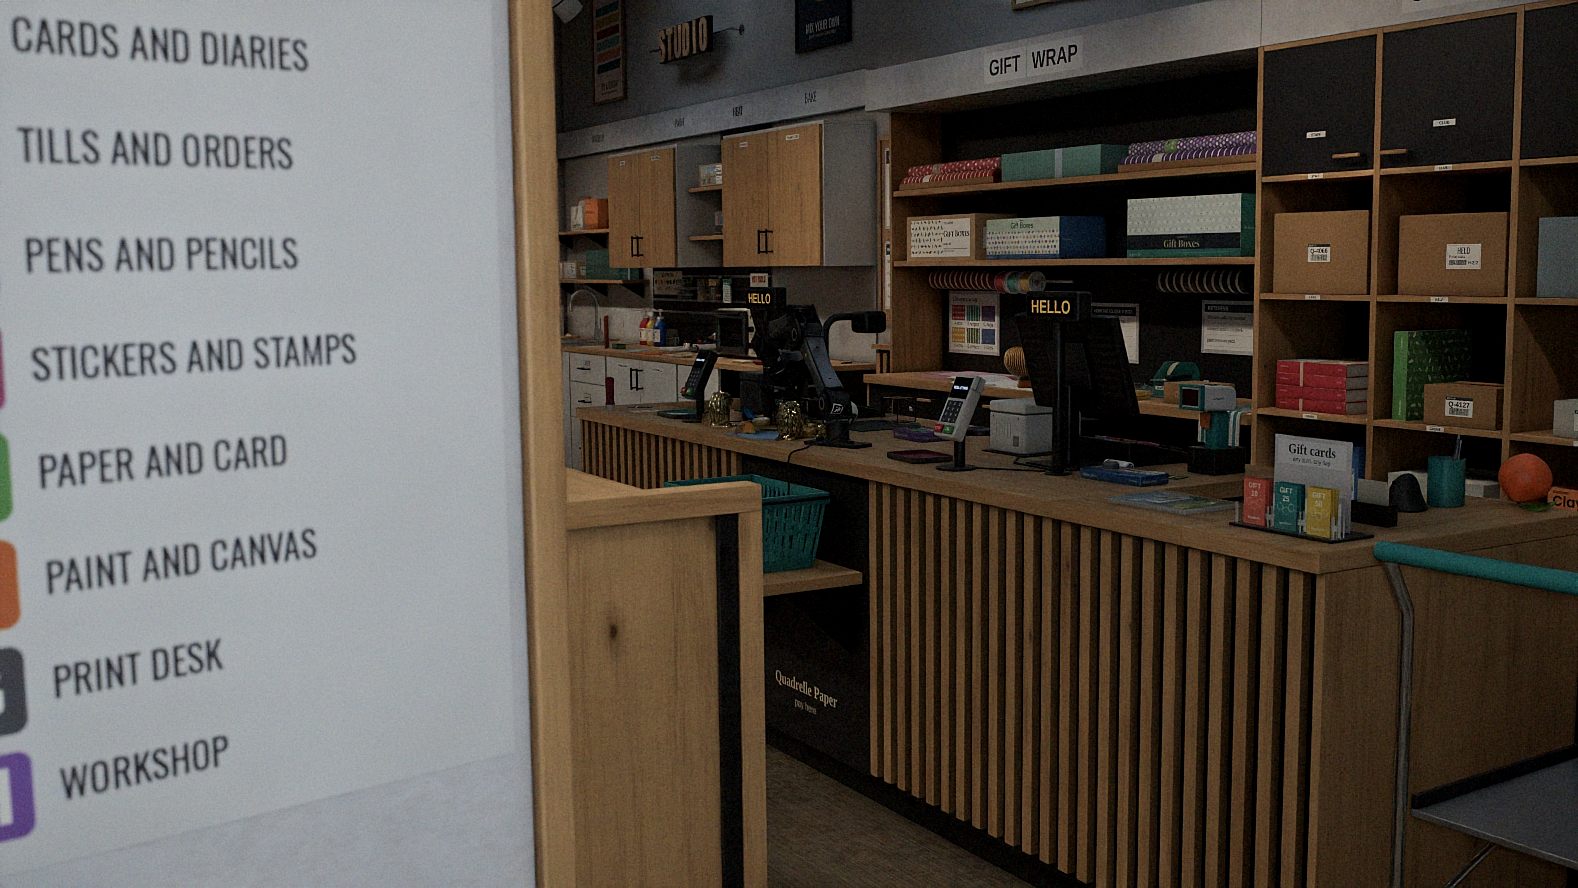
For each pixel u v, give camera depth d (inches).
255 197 39.23
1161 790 120.01
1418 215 182.98
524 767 45.91
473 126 43.16
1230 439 207.01
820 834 153.77
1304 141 194.44
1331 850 107.43
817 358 171.83
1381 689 108.42
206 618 39.22
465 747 44.50
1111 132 249.10
